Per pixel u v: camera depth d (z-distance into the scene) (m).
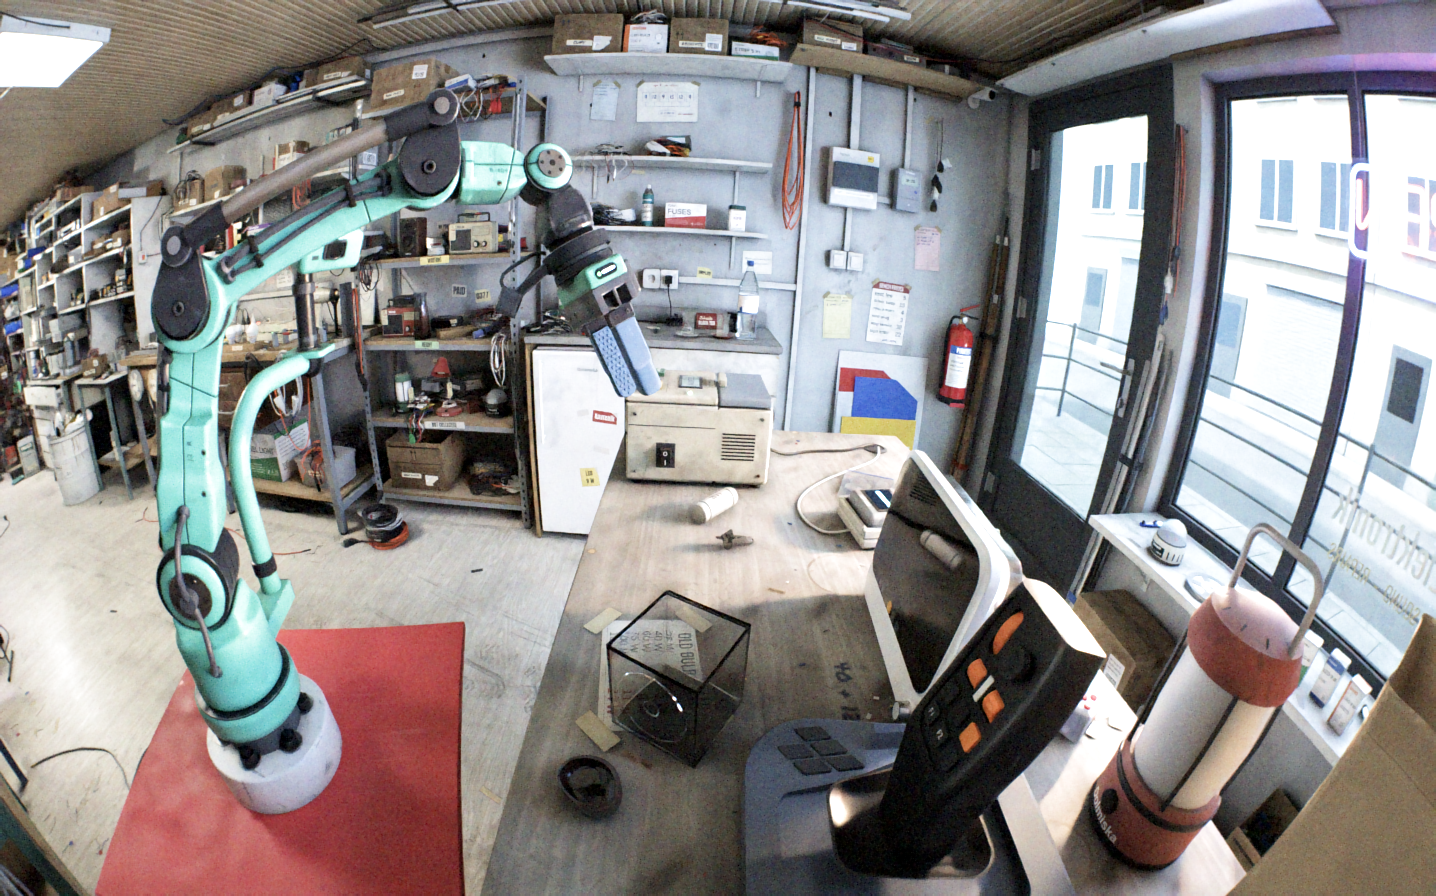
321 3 1.328
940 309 2.586
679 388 0.751
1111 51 1.255
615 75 2.172
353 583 1.838
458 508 2.542
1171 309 1.334
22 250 1.464
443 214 2.328
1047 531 2.092
